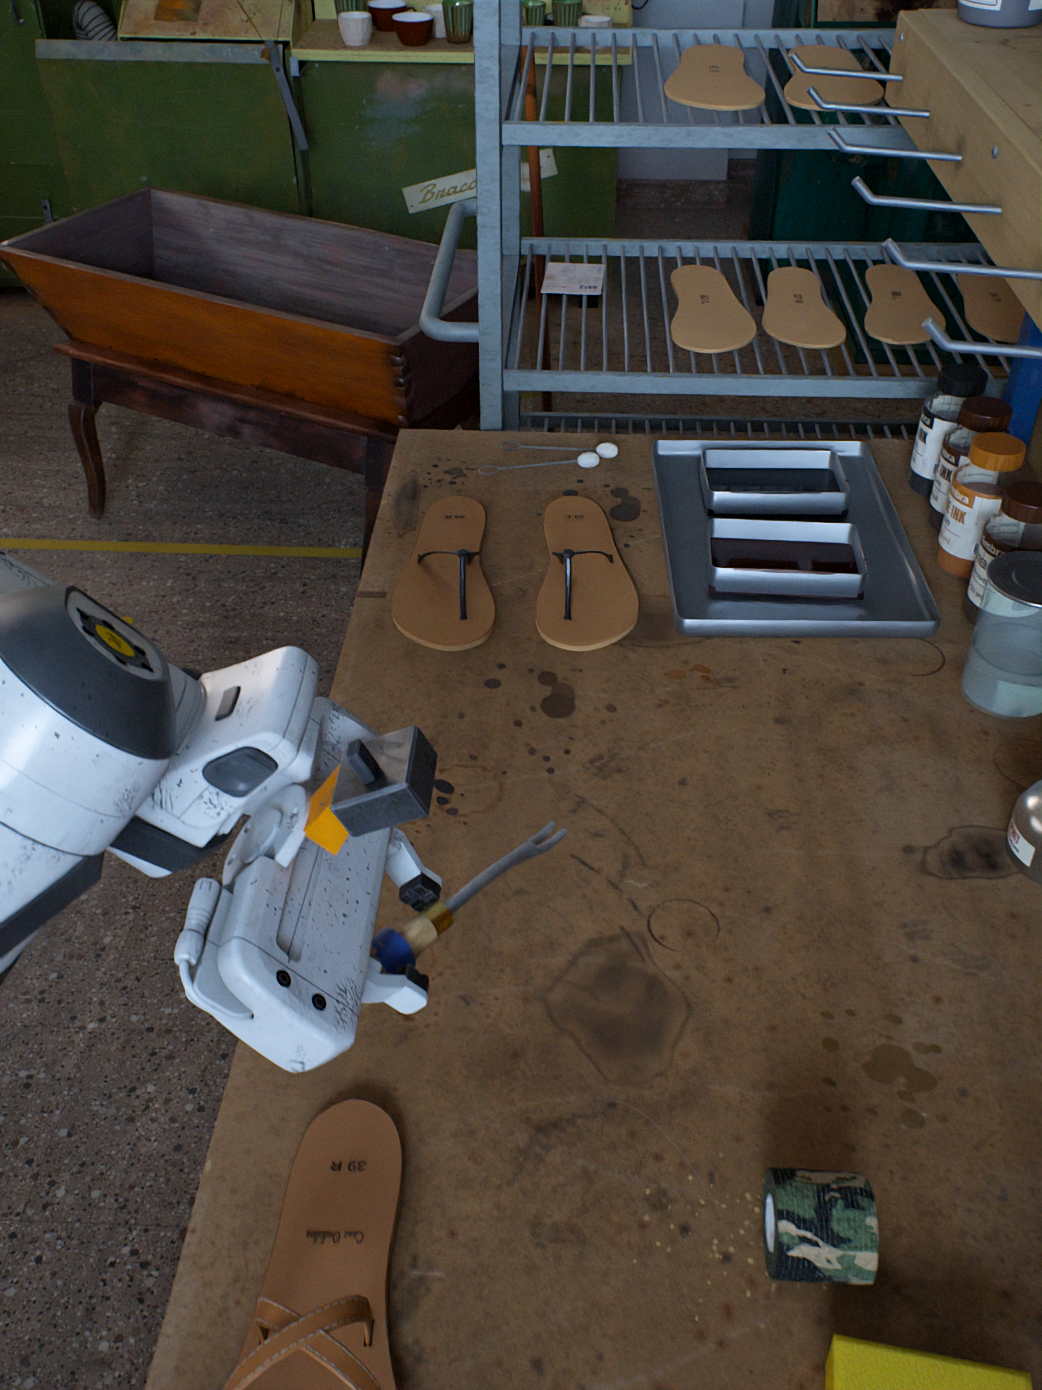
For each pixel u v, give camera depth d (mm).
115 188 3791
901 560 1239
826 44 1619
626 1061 791
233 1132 753
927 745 1027
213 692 603
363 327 2875
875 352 3678
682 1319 668
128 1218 1680
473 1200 719
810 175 3865
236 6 3651
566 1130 754
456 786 988
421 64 3683
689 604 1180
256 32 3594
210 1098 1820
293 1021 578
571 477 1372
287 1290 672
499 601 1187
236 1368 597
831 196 3899
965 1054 797
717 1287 682
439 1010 821
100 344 2894
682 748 1023
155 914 2089
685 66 1463
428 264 2783
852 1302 676
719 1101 770
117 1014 1934
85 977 1989
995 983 840
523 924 878
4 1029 1913
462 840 942
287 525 3052
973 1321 669
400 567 1232
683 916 884
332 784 623
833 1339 633
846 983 839
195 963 571
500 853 931
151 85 3590
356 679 1093
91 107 3638
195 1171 1732
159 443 3376
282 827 634
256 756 565
